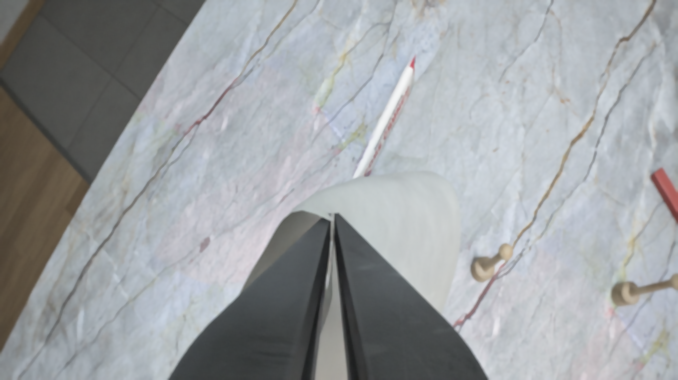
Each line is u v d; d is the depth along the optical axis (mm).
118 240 508
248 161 507
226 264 479
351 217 147
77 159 1456
